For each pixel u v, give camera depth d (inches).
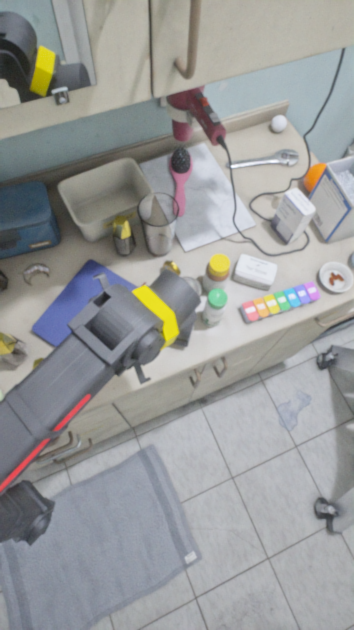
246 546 56.79
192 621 53.01
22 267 35.06
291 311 34.32
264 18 16.26
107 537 56.29
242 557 56.22
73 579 54.09
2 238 32.06
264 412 64.59
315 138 51.32
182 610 53.46
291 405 65.23
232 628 52.86
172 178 39.49
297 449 62.53
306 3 16.44
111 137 37.28
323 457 62.12
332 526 56.04
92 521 57.06
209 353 32.48
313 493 59.97
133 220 36.34
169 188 38.96
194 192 38.88
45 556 55.10
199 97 29.76
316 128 49.46
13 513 17.48
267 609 53.86
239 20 15.88
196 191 38.94
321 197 35.81
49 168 37.31
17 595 53.16
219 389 65.84
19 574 54.13
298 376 67.28
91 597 53.38
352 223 34.66
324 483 60.58
